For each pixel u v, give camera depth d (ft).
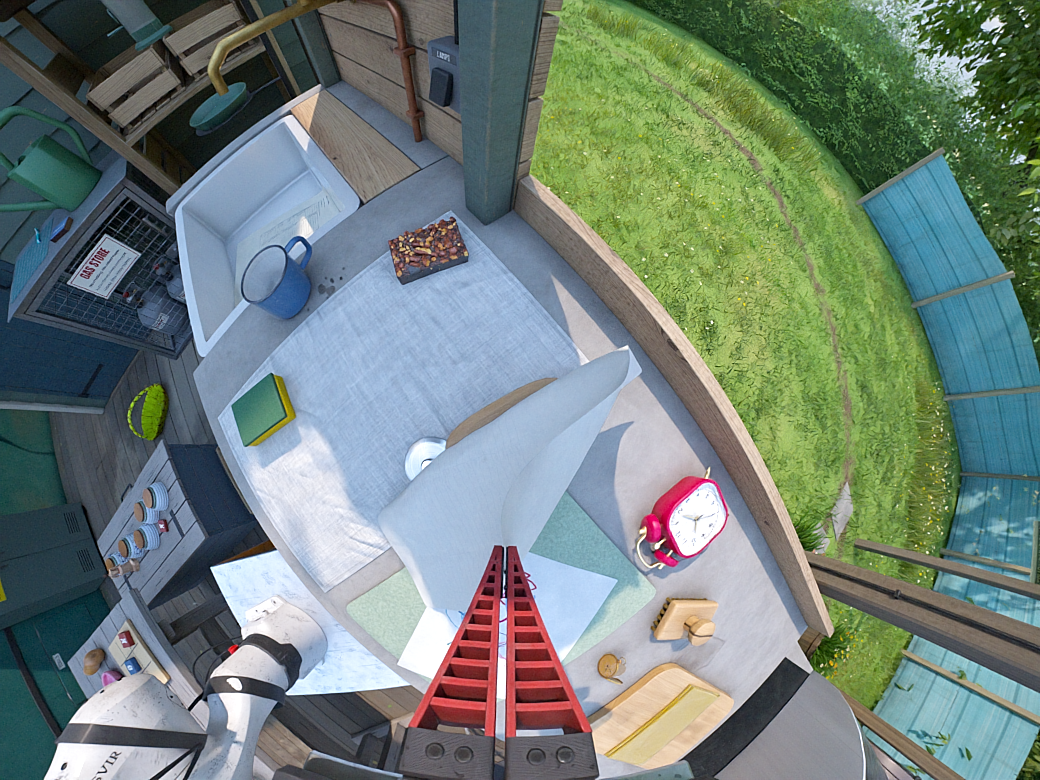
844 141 8.490
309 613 1.293
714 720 0.928
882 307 7.545
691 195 6.523
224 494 2.880
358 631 0.991
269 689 0.667
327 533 1.068
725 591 1.174
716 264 6.205
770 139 7.842
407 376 1.217
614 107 6.893
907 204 6.510
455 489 0.932
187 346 3.733
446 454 0.971
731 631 1.128
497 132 0.820
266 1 1.338
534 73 0.633
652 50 8.288
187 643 2.544
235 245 1.924
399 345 1.233
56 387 1.920
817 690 0.803
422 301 1.272
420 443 1.158
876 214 8.452
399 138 1.434
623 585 1.139
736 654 1.096
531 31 0.464
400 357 1.226
